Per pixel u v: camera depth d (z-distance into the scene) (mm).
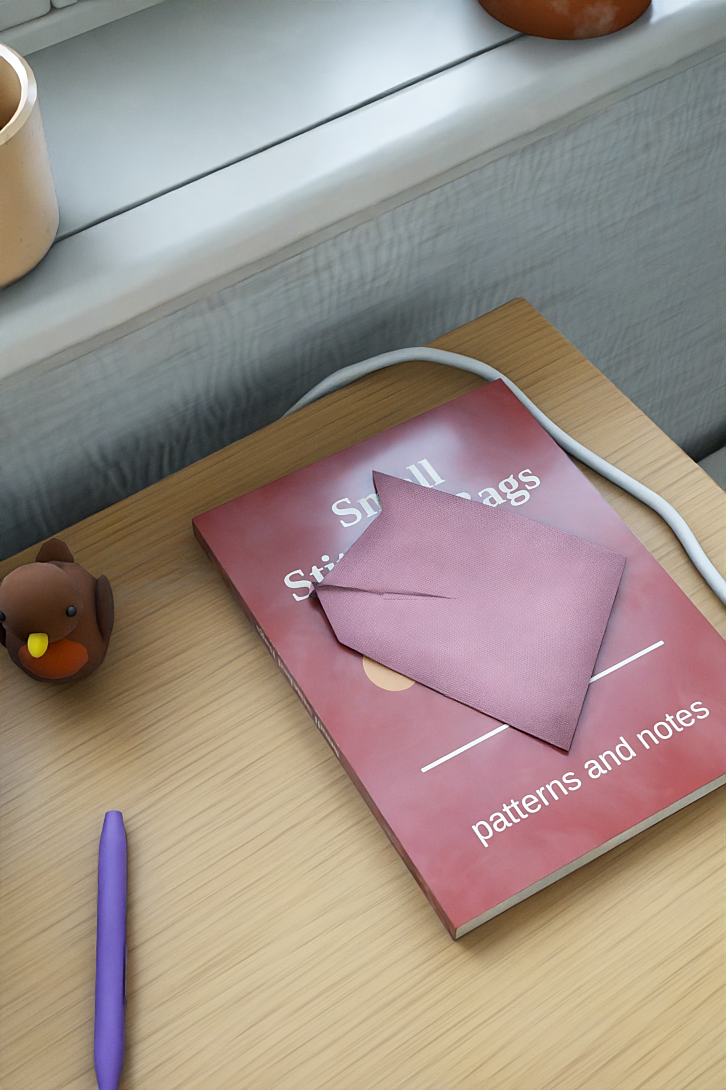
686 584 599
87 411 645
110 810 542
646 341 894
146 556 608
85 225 566
